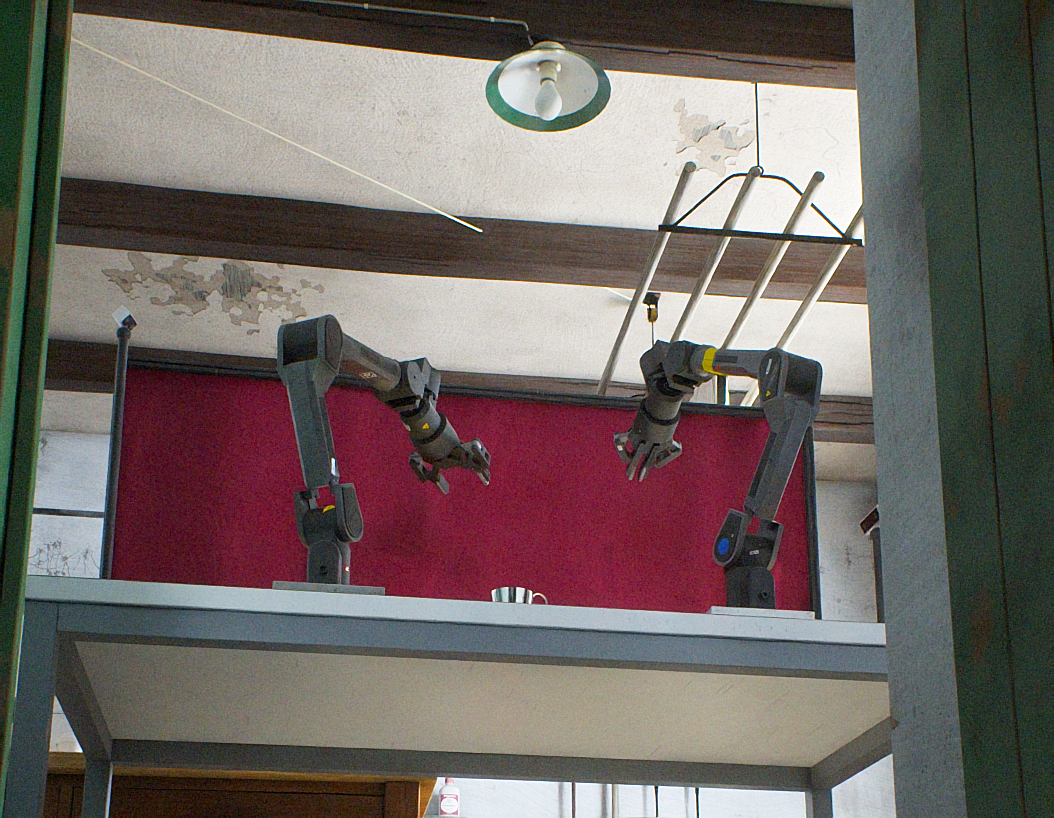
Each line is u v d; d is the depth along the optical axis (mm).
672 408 2715
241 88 3809
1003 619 1067
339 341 2372
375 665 2477
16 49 1217
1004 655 1064
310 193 4219
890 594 1589
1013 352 1064
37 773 2116
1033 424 1025
